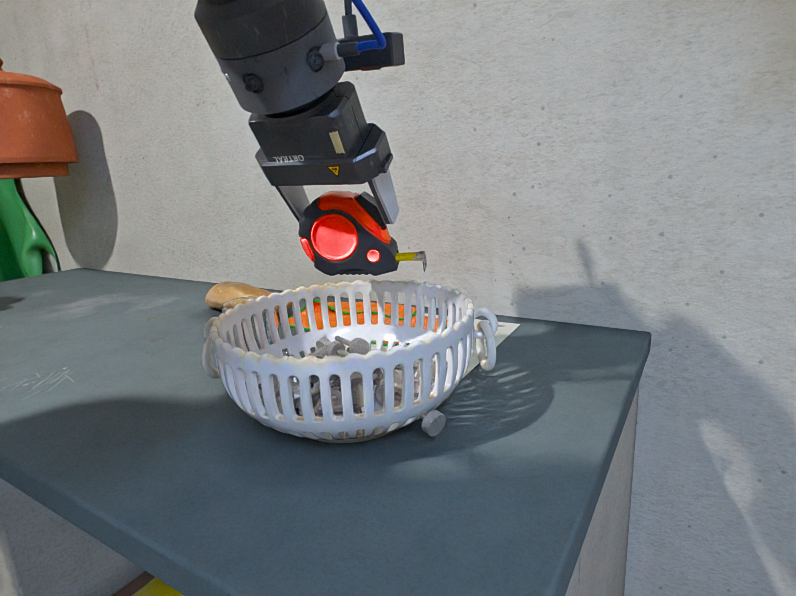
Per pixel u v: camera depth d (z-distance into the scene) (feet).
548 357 1.965
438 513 1.119
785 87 1.768
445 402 1.639
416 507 1.142
